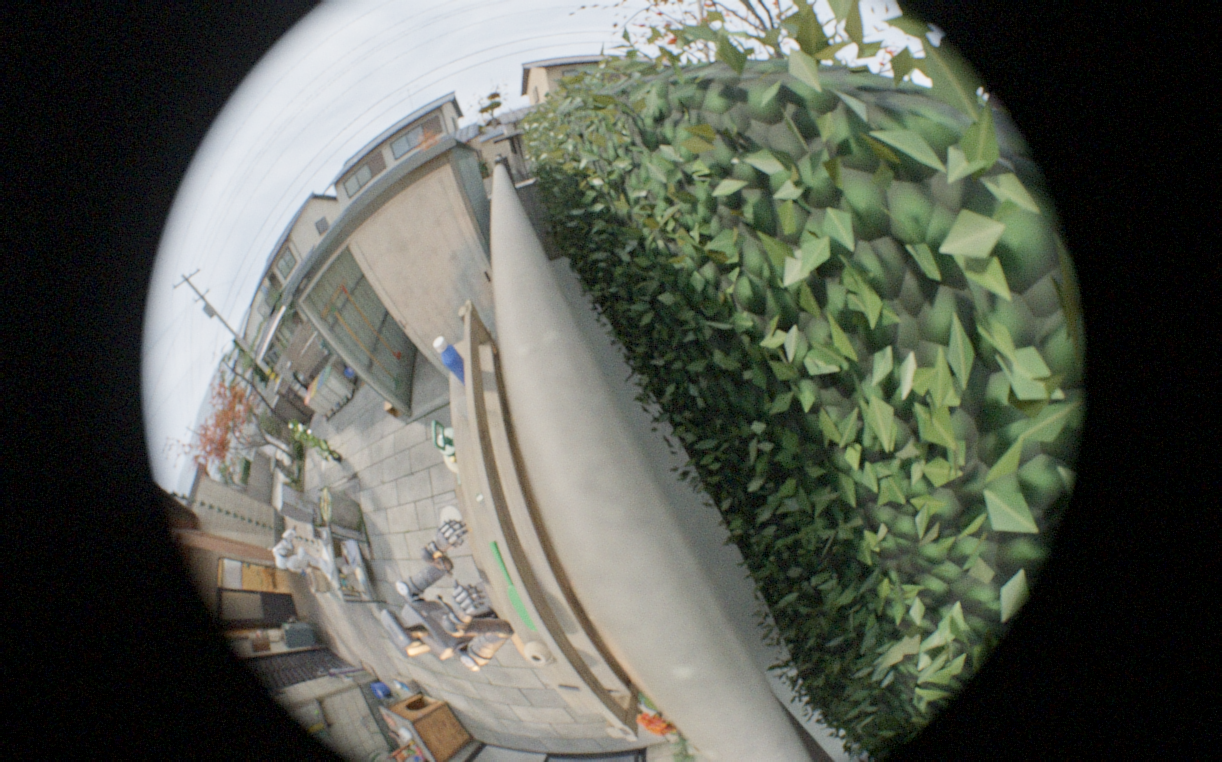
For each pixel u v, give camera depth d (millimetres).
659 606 55
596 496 80
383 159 3874
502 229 218
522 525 463
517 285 149
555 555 501
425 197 932
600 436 96
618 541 70
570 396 104
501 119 4778
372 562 1147
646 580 62
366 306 1739
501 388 753
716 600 64
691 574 66
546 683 669
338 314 1168
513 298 144
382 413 2284
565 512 80
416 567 1270
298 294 579
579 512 78
